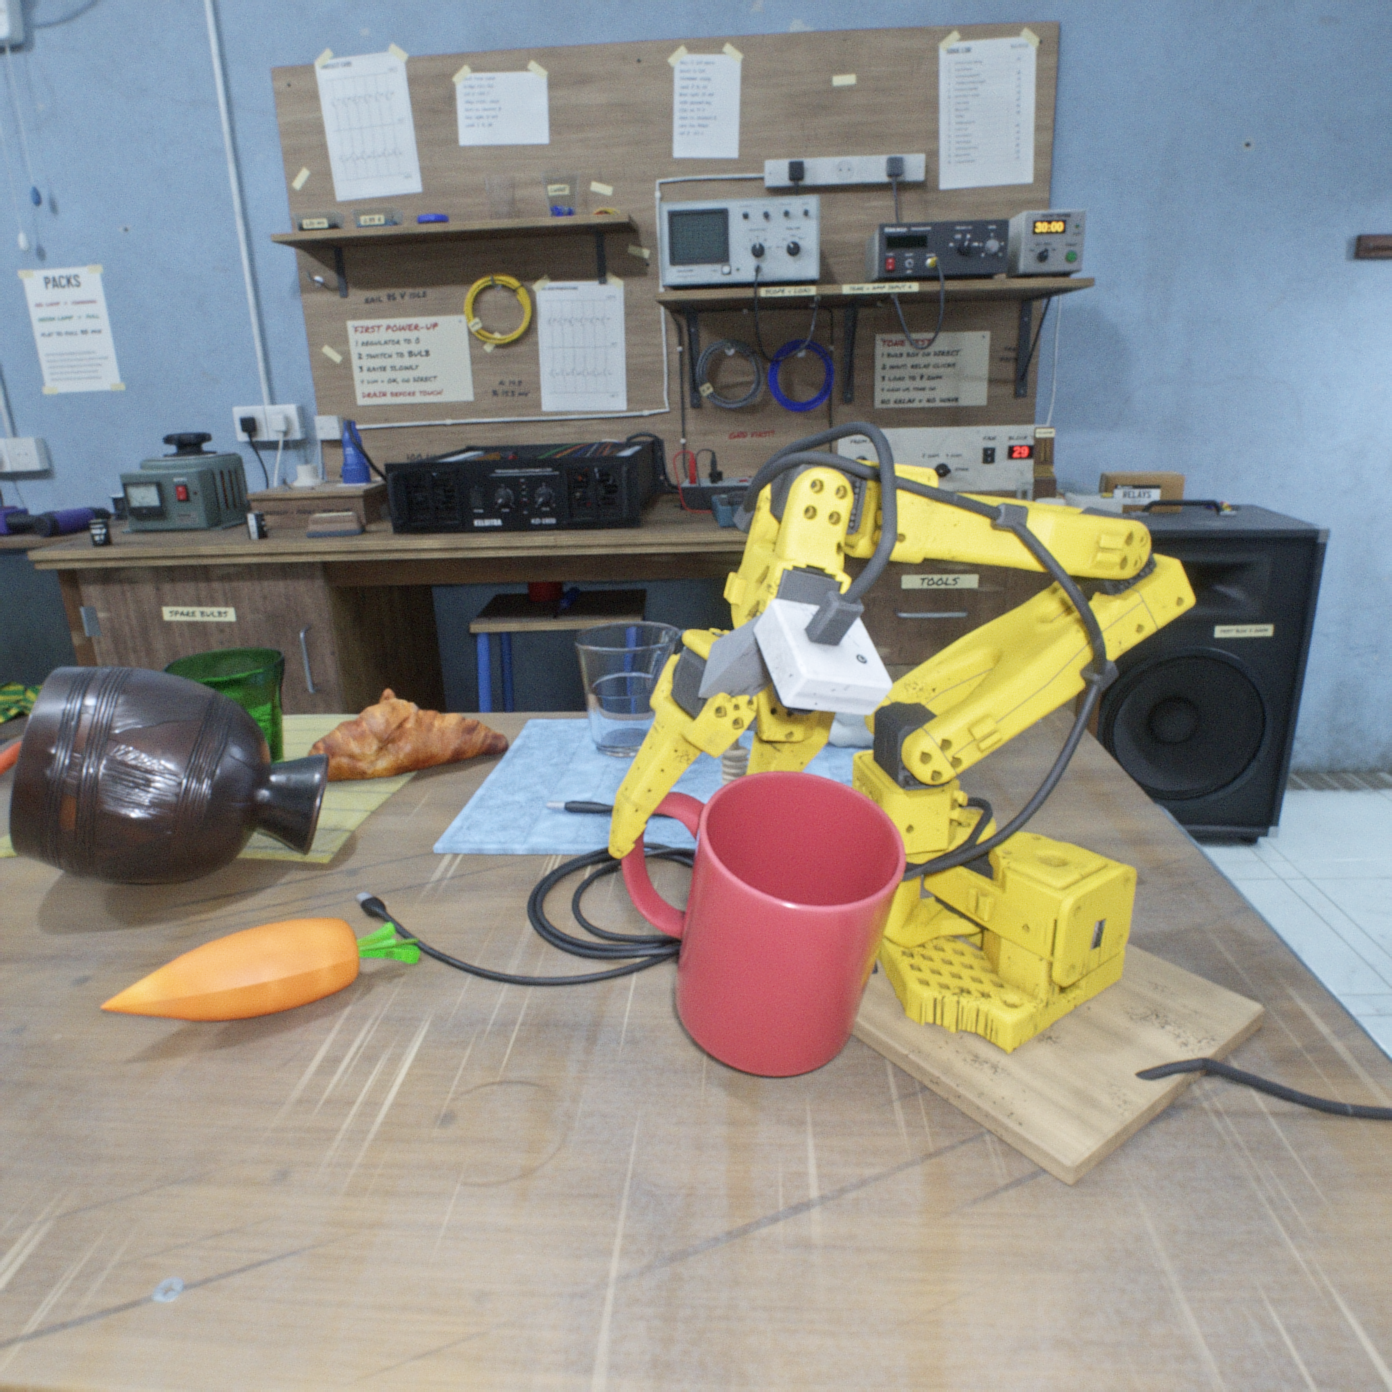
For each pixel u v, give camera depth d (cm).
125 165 239.7
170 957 51.2
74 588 200.2
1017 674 39.8
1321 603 256.6
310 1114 39.7
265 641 200.9
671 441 251.9
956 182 228.4
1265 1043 41.8
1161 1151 36.3
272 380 254.8
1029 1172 35.6
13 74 234.2
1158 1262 31.7
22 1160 37.5
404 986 48.2
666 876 58.1
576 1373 28.8
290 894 57.4
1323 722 267.1
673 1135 38.1
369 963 50.2
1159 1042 40.5
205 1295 31.6
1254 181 225.8
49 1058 43.5
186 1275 32.4
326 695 203.9
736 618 39.4
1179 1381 27.8
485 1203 35.1
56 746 51.4
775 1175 36.0
